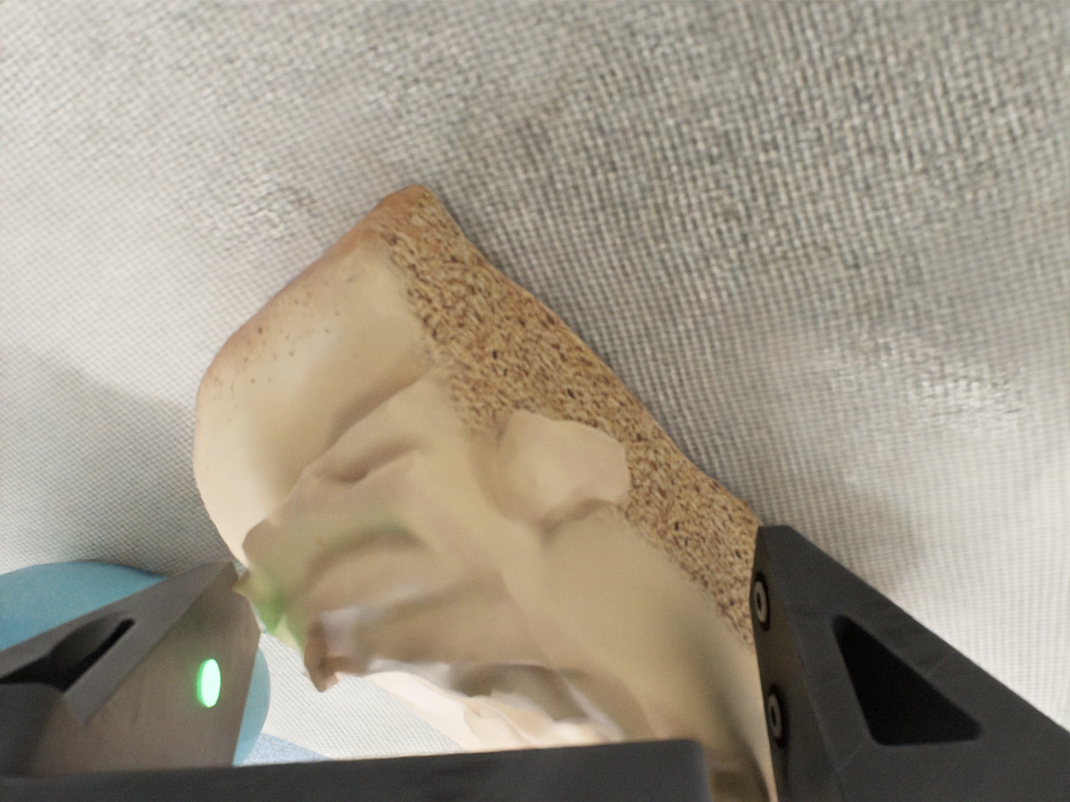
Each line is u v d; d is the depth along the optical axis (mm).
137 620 108
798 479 153
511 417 110
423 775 72
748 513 153
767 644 124
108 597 172
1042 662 172
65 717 82
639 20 111
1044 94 109
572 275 135
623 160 123
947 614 168
